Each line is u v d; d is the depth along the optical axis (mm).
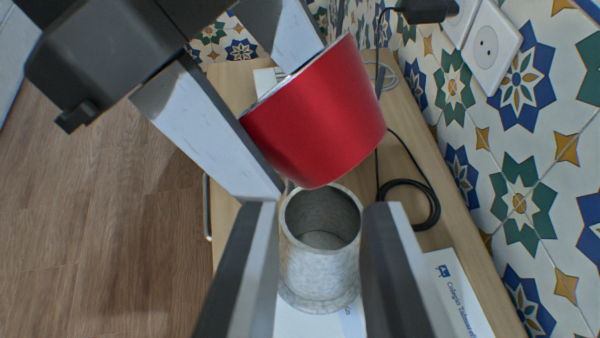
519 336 437
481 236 539
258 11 174
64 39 96
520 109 428
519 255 460
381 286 67
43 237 1363
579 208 362
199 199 1473
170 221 1415
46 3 111
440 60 592
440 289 467
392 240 78
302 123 132
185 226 1404
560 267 395
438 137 631
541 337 436
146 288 1265
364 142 142
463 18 499
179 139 142
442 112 609
